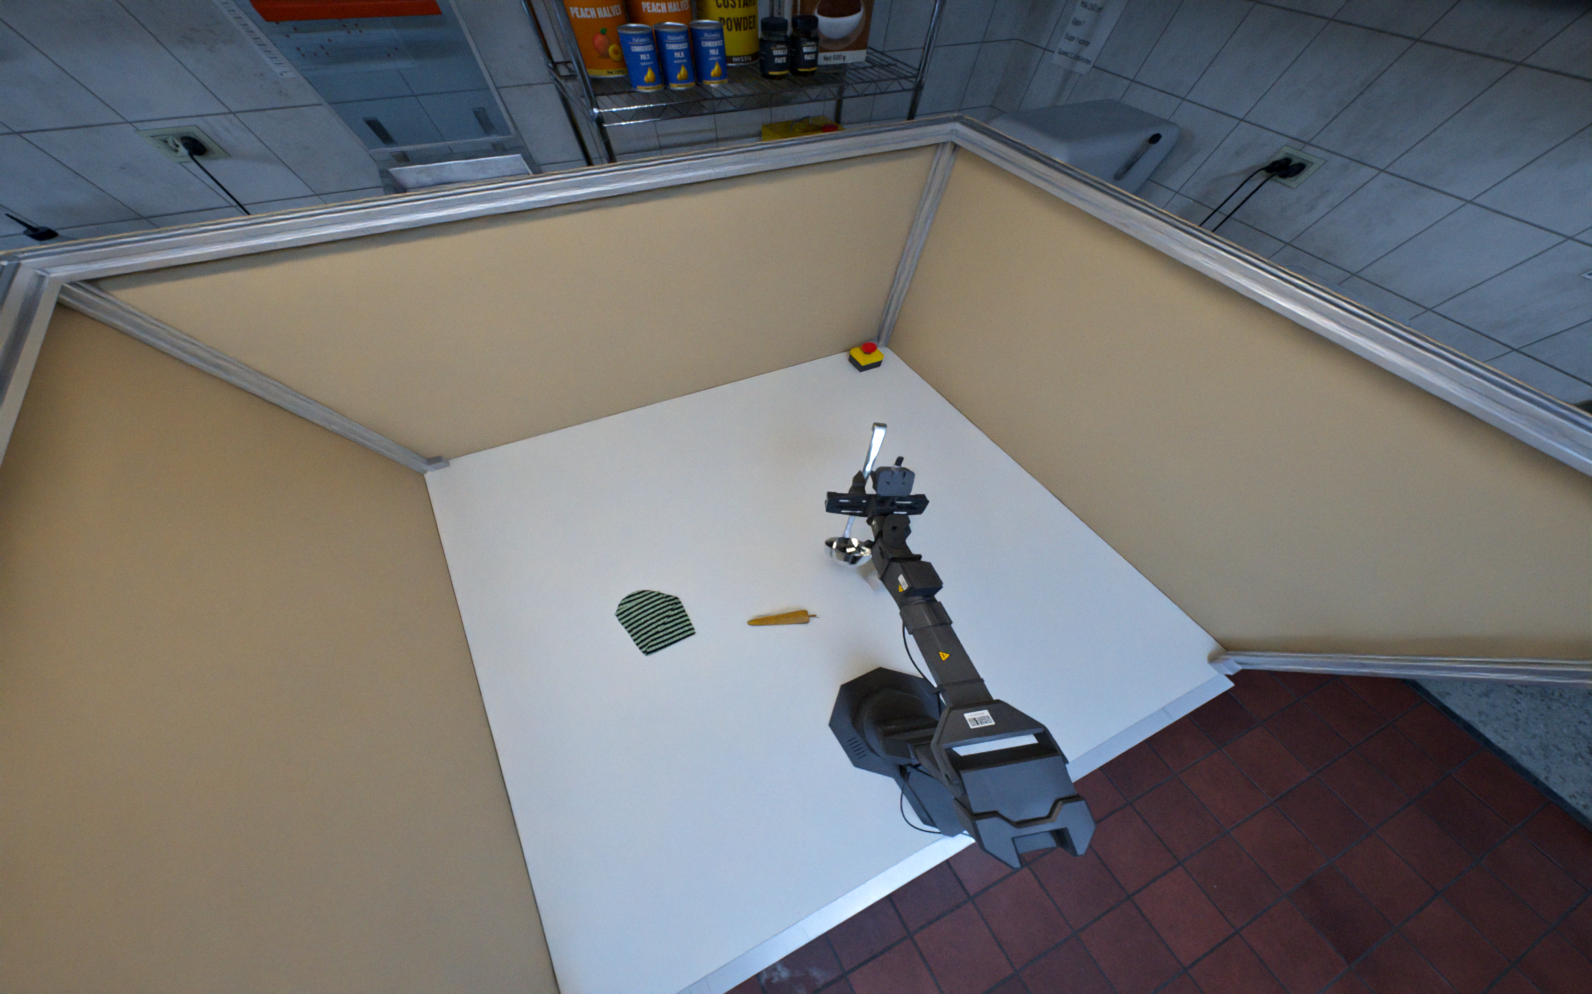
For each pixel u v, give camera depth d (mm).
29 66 844
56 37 827
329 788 452
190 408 549
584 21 950
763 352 1082
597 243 672
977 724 372
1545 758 1372
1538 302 905
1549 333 912
